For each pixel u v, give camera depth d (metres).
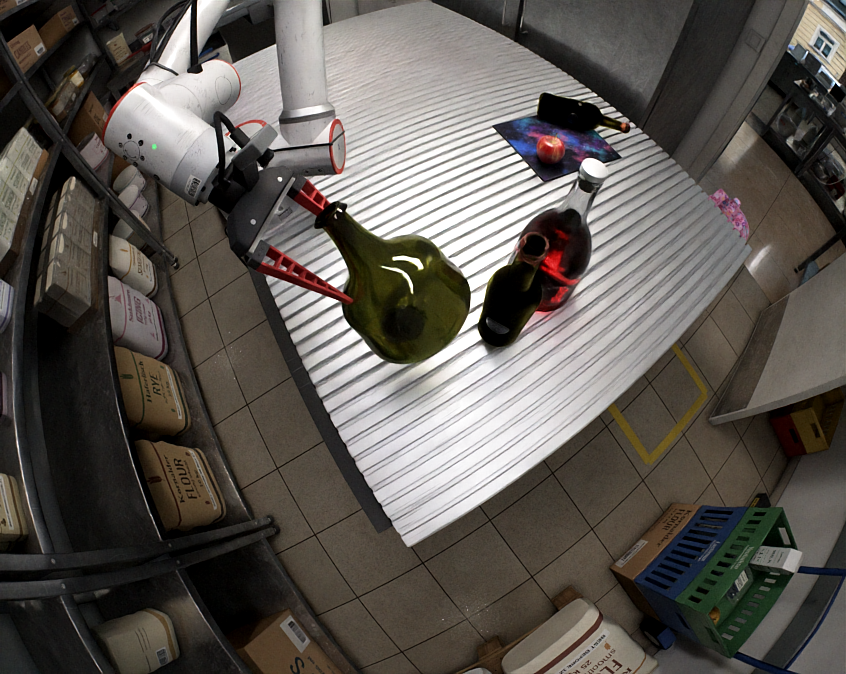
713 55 0.829
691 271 0.731
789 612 0.429
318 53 0.494
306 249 0.733
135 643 0.314
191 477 0.915
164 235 1.687
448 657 0.945
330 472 1.241
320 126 0.571
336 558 1.111
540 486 1.217
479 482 0.559
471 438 0.588
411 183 0.801
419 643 0.974
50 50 0.476
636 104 0.983
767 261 1.628
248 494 1.192
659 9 0.638
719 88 1.073
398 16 1.249
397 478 0.563
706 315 1.480
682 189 0.824
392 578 1.086
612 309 0.680
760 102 2.665
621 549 1.097
